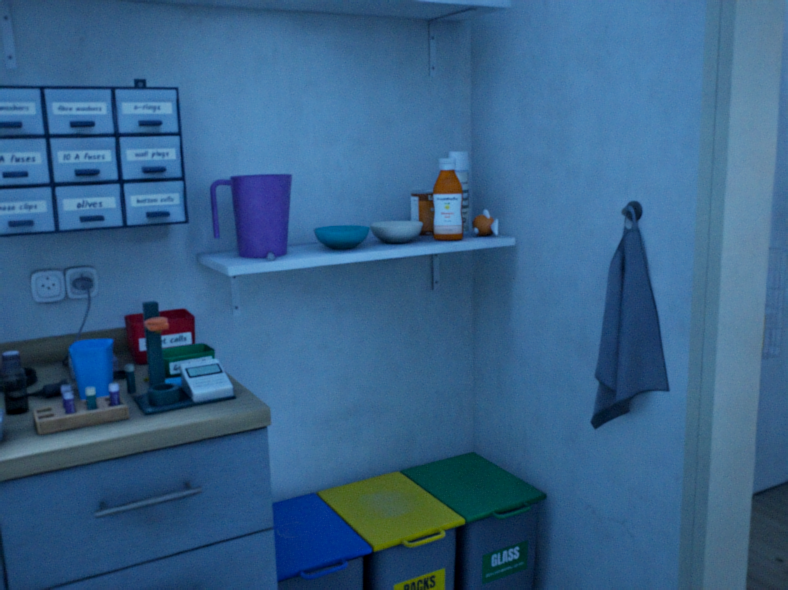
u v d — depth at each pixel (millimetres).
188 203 1650
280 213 1577
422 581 1683
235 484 1254
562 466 1803
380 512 1741
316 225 1801
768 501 2755
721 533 1471
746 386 1437
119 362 1534
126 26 1536
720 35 1298
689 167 1389
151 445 1164
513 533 1790
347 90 1785
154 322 1236
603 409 1604
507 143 1842
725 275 1359
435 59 1878
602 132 1567
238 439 1244
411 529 1661
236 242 1714
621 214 1547
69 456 1108
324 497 1822
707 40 1321
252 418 1236
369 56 1799
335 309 1859
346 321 1879
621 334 1519
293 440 1860
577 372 1718
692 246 1404
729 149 1313
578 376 1717
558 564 1859
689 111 1375
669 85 1407
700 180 1367
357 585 1602
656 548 1570
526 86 1757
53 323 1557
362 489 1859
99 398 1245
